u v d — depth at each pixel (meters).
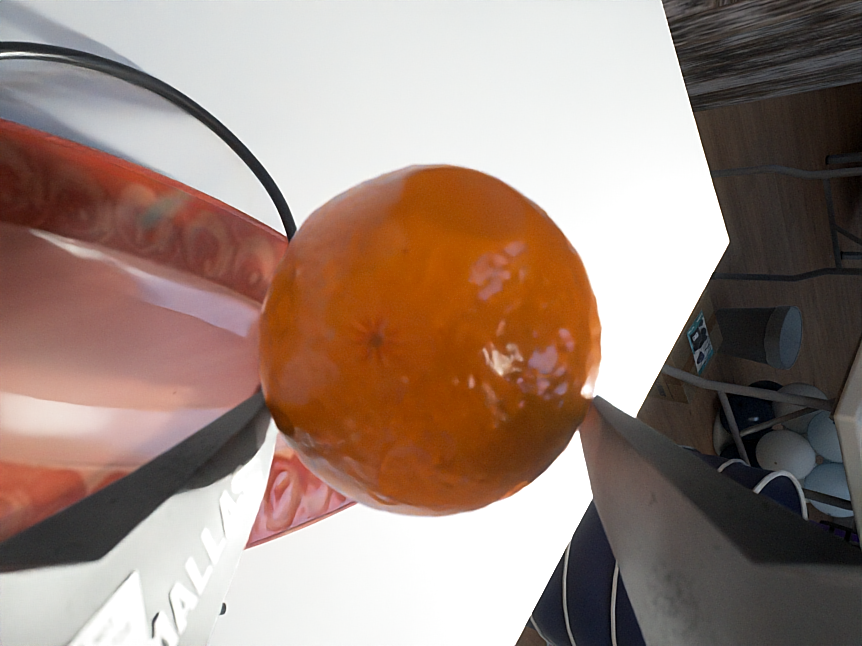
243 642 0.273
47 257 0.203
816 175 1.807
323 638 0.304
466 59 0.330
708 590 0.079
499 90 0.351
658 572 0.093
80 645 0.067
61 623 0.064
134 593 0.076
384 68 0.294
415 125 0.311
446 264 0.089
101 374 0.218
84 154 0.197
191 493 0.089
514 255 0.091
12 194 0.191
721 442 2.520
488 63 0.342
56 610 0.063
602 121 0.425
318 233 0.100
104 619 0.071
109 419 0.221
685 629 0.086
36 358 0.204
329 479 0.103
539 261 0.093
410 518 0.337
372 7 0.286
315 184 0.274
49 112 0.204
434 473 0.093
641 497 0.096
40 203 0.196
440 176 0.102
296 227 0.248
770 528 0.077
